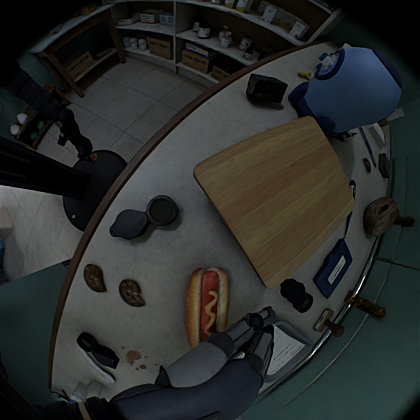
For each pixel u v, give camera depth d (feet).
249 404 0.207
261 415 0.742
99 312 0.619
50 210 2.884
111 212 0.587
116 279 0.620
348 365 0.538
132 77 2.739
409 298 0.399
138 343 0.668
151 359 0.690
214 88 0.579
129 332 0.654
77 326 0.603
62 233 3.037
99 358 0.568
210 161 0.433
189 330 0.569
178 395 0.172
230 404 0.179
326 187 0.508
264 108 0.631
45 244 2.941
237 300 0.718
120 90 2.766
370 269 0.835
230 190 0.452
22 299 1.190
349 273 0.853
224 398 0.181
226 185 0.448
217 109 0.600
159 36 1.657
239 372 0.231
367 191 0.819
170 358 0.706
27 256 2.800
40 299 1.556
